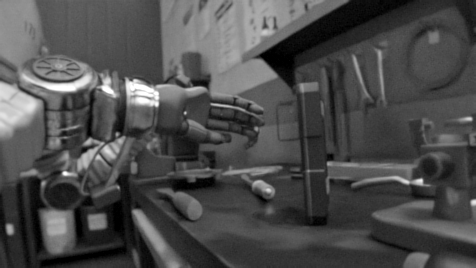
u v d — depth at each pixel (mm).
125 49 3054
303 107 299
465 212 203
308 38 946
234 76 1633
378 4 708
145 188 688
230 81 1684
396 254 208
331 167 658
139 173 792
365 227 281
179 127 307
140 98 259
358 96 874
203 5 2005
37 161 506
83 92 229
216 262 248
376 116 820
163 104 280
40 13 2668
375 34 802
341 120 941
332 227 291
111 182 272
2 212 339
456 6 535
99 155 597
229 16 1640
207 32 1960
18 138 188
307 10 825
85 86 230
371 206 363
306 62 1079
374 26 802
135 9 3116
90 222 2416
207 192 568
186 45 2407
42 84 210
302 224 310
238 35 1562
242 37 1522
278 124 1266
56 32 2739
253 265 213
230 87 1688
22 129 186
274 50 1051
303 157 302
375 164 646
